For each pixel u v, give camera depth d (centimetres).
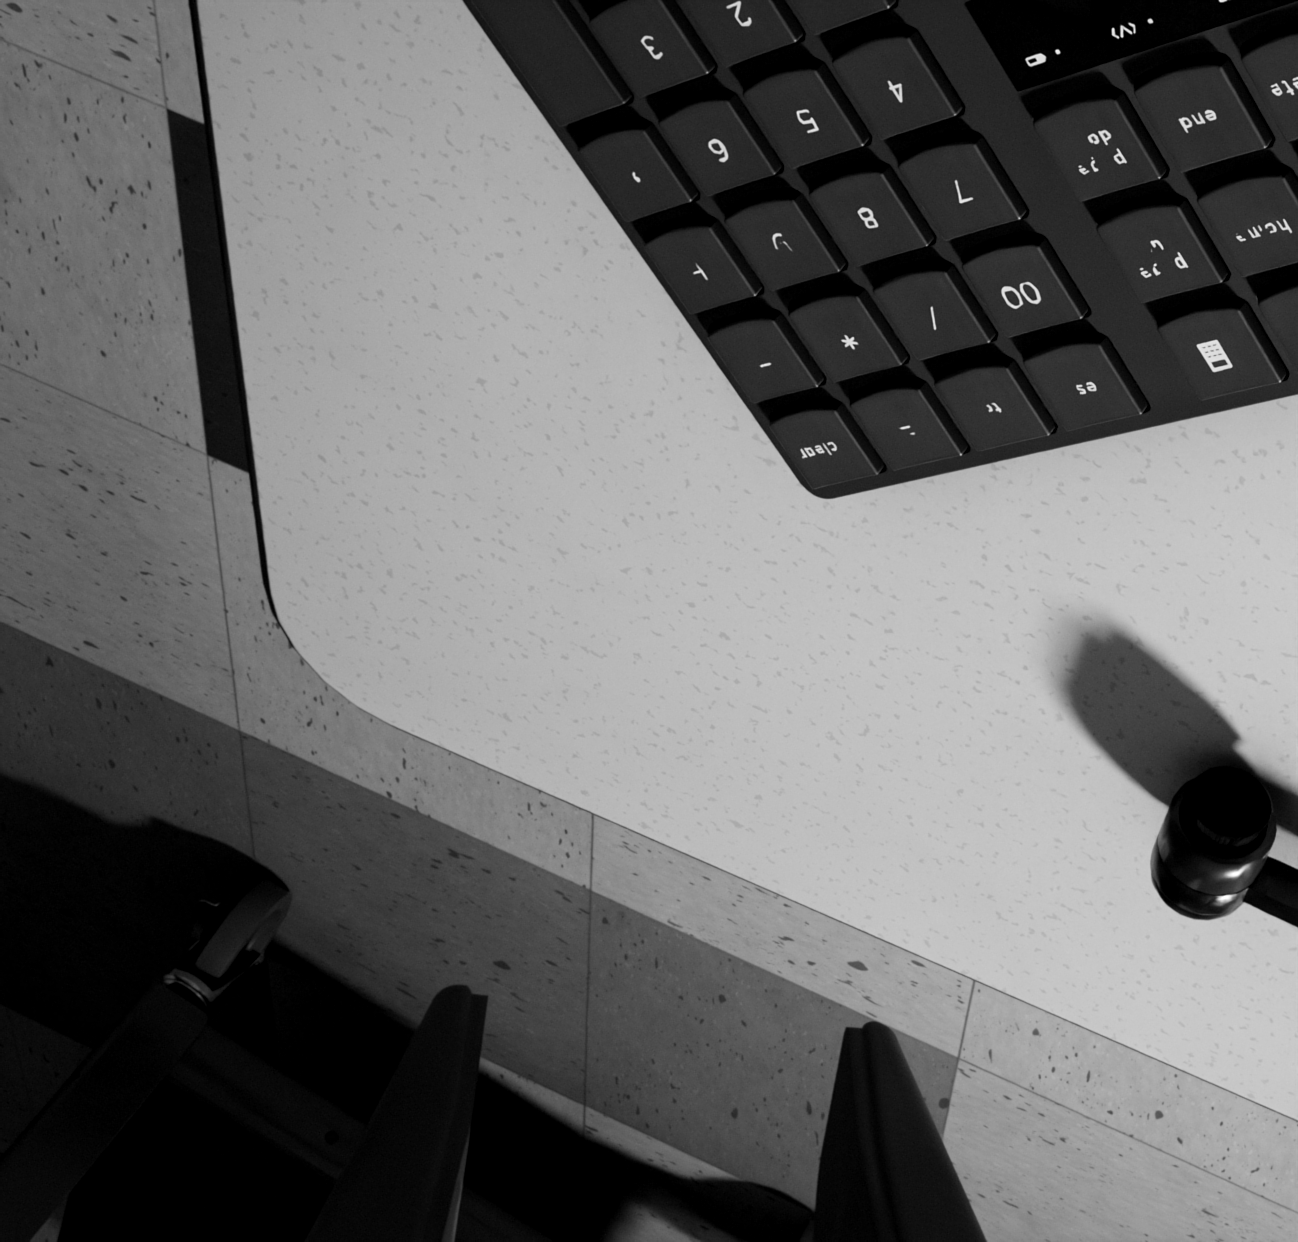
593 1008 214.7
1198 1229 201.5
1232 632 47.5
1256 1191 195.4
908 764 53.4
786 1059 208.5
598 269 47.8
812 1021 203.7
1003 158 41.2
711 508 50.7
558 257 48.0
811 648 52.2
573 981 213.2
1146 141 39.9
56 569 204.0
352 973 226.0
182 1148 212.7
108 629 206.6
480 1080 229.3
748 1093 213.8
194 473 189.4
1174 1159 196.9
